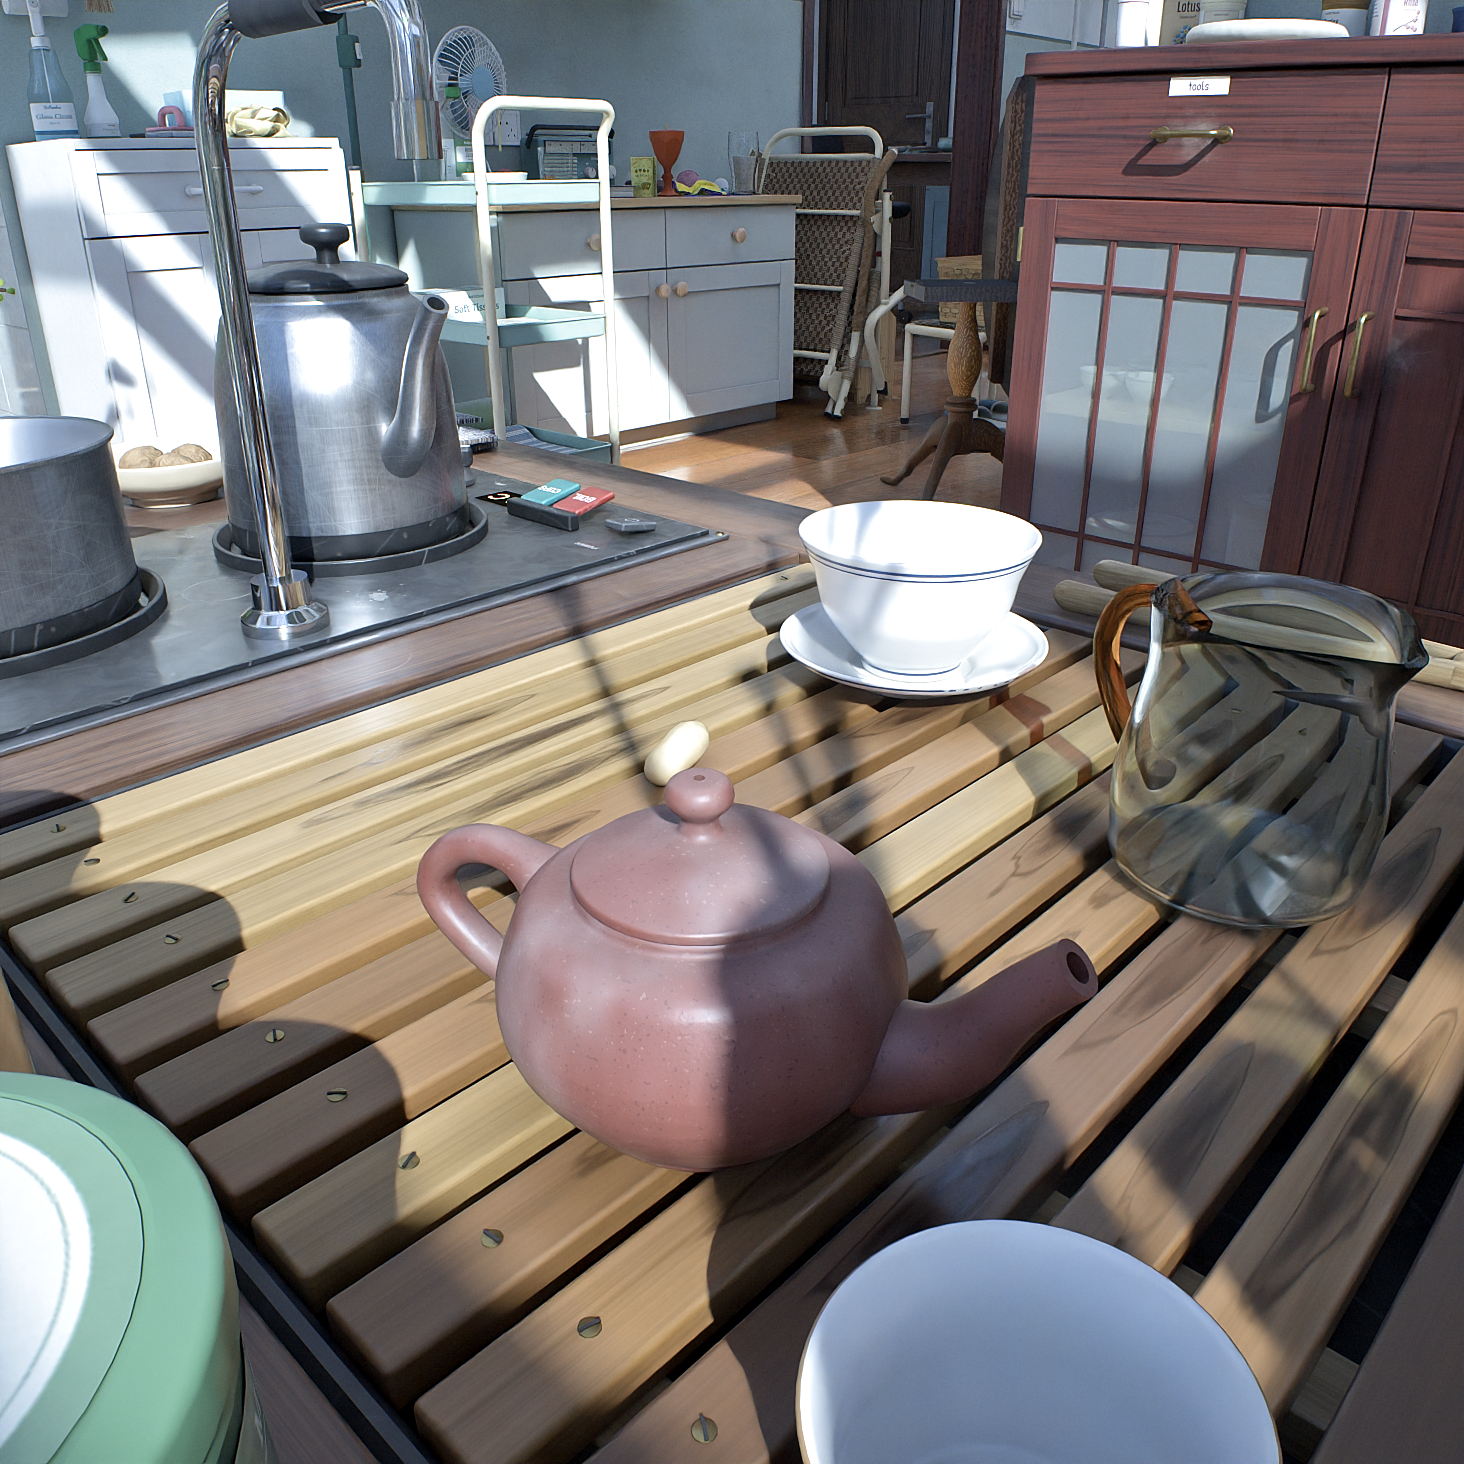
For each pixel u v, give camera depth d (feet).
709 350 10.560
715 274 10.321
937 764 1.366
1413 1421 0.634
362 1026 0.951
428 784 1.323
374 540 1.957
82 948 1.054
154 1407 0.295
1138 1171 0.806
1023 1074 0.895
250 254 7.713
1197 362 5.004
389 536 1.968
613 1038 0.715
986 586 1.428
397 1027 0.976
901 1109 0.774
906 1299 0.568
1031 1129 0.843
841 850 0.860
